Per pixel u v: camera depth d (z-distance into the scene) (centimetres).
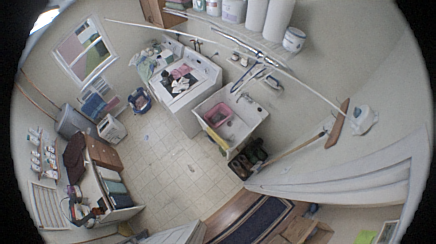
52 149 66.0
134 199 170.8
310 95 85.8
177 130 223.4
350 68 46.7
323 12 37.9
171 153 207.1
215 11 69.8
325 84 69.2
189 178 192.2
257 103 145.8
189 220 164.7
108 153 167.5
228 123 172.4
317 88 76.8
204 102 146.7
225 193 184.2
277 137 160.9
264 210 171.6
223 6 61.1
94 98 136.5
